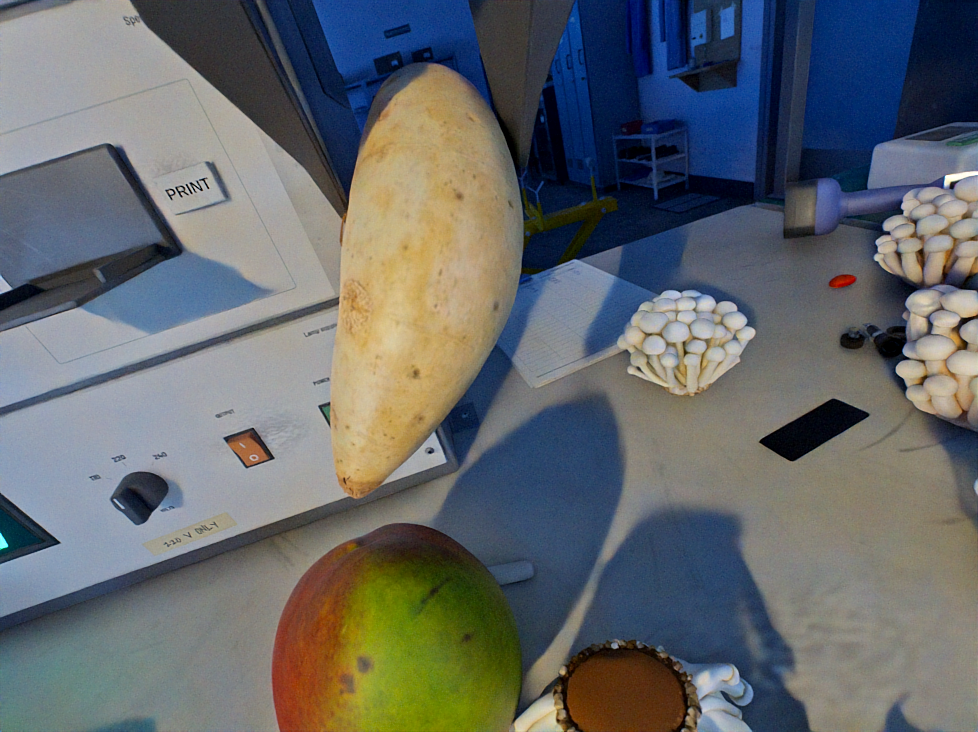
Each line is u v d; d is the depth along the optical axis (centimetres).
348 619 13.6
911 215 39.7
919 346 26.6
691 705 14.1
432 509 34.7
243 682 26.8
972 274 38.0
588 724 14.1
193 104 21.8
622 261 67.7
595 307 56.2
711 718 14.6
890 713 18.2
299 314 28.2
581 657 16.5
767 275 52.1
